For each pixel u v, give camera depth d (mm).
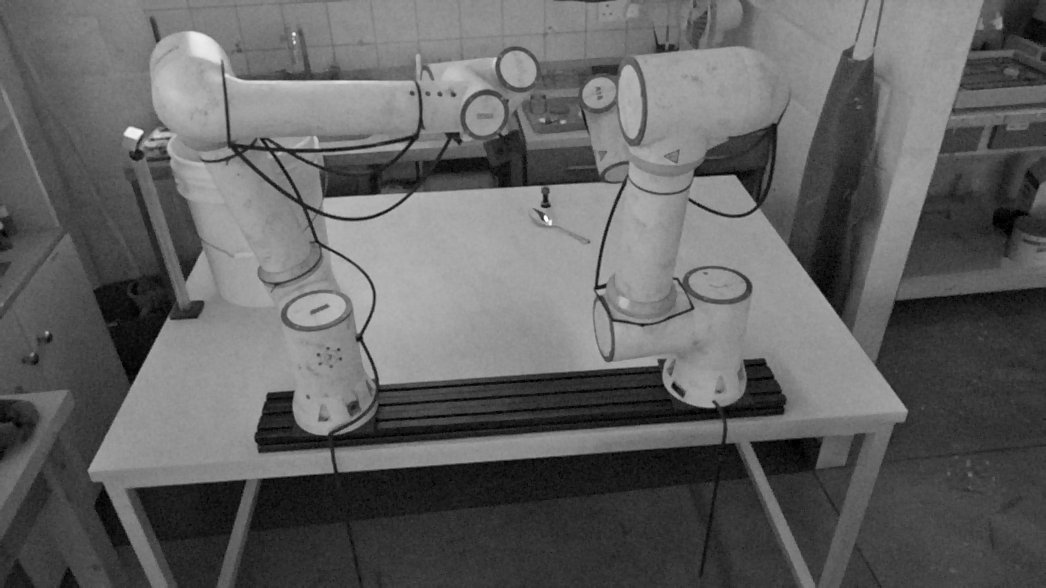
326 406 1301
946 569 2114
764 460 2466
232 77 1049
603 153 1386
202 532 2281
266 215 1249
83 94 2745
